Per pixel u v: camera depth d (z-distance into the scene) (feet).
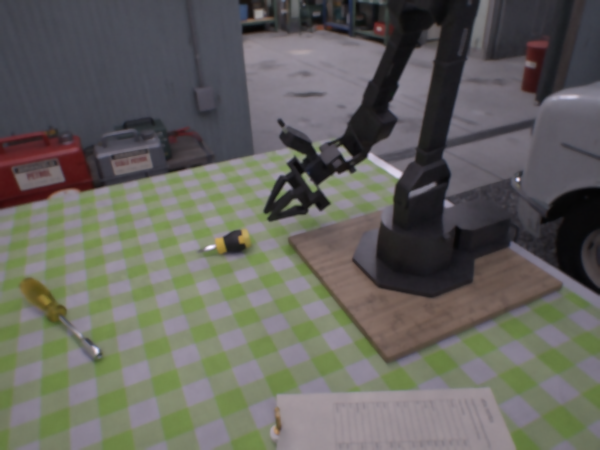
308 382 1.977
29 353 2.185
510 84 14.342
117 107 7.178
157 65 7.143
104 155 5.031
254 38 23.584
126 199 3.524
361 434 1.754
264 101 13.789
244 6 24.053
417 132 11.044
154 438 1.776
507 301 2.292
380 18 22.424
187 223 3.175
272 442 1.743
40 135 4.750
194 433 1.788
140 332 2.279
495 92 13.657
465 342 2.136
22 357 2.165
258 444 1.738
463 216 2.673
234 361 2.095
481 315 2.215
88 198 3.565
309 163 2.646
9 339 2.271
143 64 7.062
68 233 3.125
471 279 2.415
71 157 4.771
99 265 2.787
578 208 5.332
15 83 6.434
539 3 16.839
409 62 17.481
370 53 19.192
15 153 4.681
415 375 1.986
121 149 5.107
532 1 16.667
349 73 16.354
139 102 7.288
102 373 2.064
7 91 6.440
